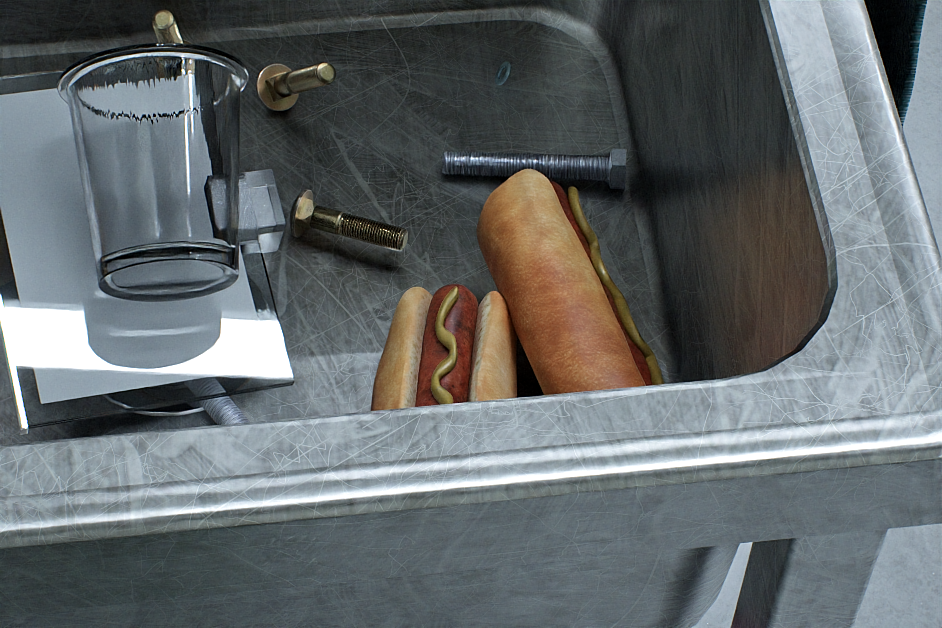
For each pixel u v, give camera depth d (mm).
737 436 758
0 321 998
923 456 757
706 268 982
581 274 992
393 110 1124
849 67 851
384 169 1103
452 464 749
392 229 1058
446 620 907
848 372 774
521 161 1092
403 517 746
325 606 882
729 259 942
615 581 895
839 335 783
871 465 756
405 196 1094
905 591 1654
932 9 1979
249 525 738
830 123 837
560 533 767
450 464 749
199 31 1146
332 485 742
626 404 765
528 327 989
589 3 1144
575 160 1092
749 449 754
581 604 910
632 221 1089
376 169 1103
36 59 1137
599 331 976
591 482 747
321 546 755
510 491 744
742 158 912
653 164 1073
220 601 867
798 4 870
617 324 982
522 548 773
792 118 841
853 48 856
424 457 751
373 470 747
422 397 981
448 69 1140
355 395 1029
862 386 771
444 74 1138
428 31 1154
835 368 775
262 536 744
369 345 1044
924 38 1960
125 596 766
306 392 1029
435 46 1149
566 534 769
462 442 755
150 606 863
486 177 1102
